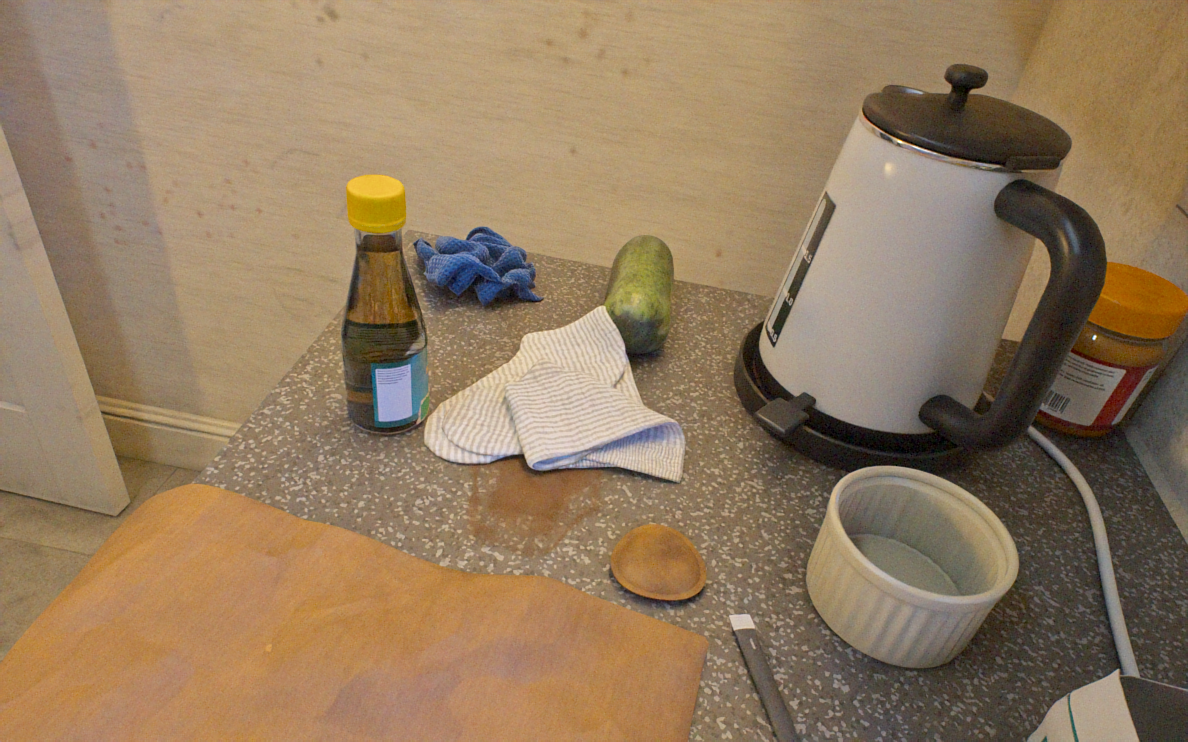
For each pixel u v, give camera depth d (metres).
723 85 1.073
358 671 0.373
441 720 0.365
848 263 0.499
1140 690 0.352
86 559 1.494
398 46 1.118
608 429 0.524
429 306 0.650
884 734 0.396
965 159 0.443
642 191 1.179
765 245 1.195
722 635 0.429
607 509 0.492
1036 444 0.595
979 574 0.443
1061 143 0.460
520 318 0.651
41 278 1.270
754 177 1.138
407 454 0.511
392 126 1.188
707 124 1.106
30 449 1.499
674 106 1.100
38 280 1.265
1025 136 0.455
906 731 0.399
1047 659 0.443
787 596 0.455
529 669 0.394
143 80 1.215
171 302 1.458
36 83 1.250
